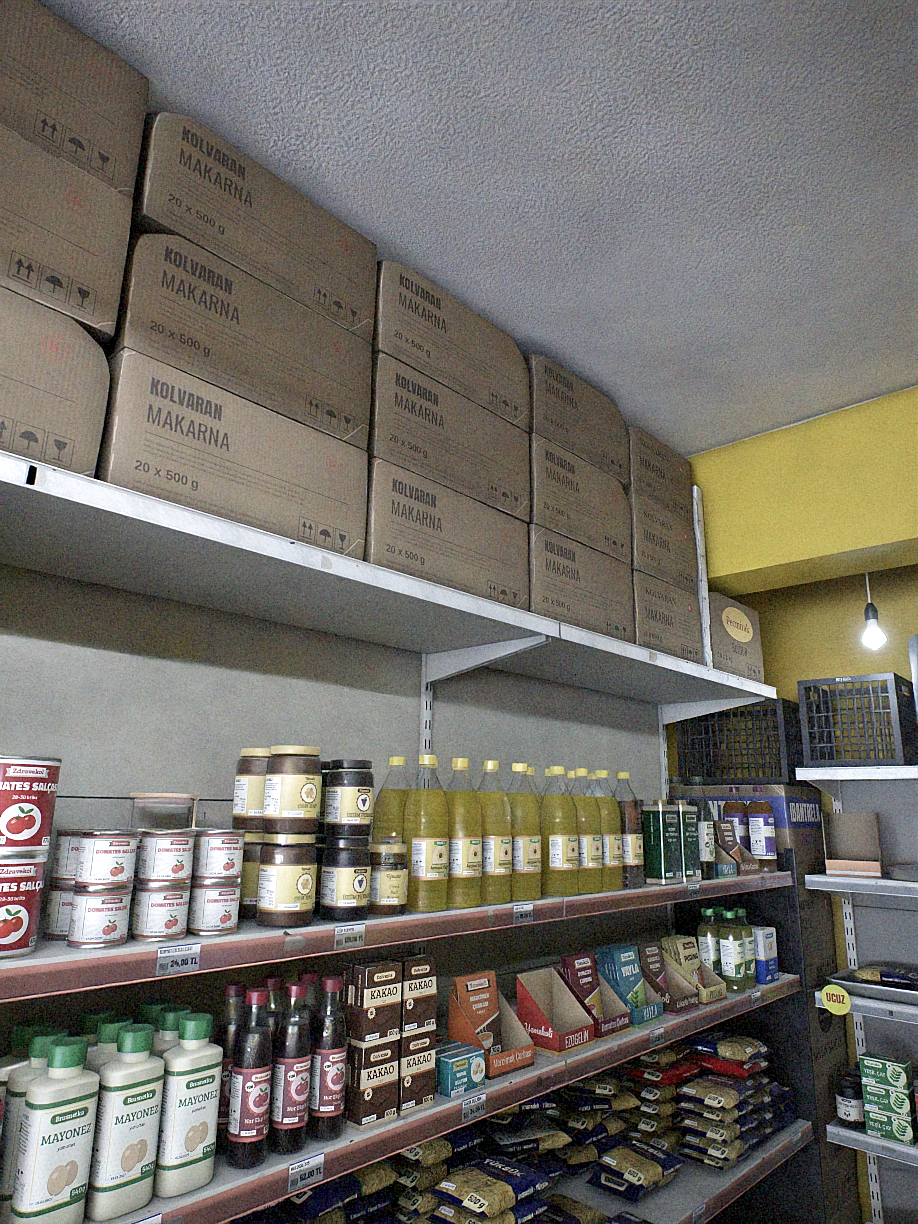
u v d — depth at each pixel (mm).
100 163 1151
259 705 1686
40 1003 1294
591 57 1227
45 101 1101
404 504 1508
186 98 1311
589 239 1618
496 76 1262
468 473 1666
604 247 1640
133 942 1048
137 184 1226
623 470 2165
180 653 1571
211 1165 1047
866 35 1185
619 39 1198
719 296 1789
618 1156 1919
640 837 1943
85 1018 1082
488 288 1775
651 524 2232
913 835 2650
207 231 1268
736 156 1407
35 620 1380
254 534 1225
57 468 1015
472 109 1322
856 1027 2647
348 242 1506
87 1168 939
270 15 1171
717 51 1214
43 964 917
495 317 1880
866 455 2198
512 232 1602
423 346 1621
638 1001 1919
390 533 1469
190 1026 1062
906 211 1528
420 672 2057
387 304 1562
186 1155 1020
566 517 1916
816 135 1361
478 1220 1404
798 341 1954
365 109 1326
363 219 1574
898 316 1849
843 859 2739
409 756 1982
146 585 1458
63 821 1363
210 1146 1047
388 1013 1292
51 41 1123
